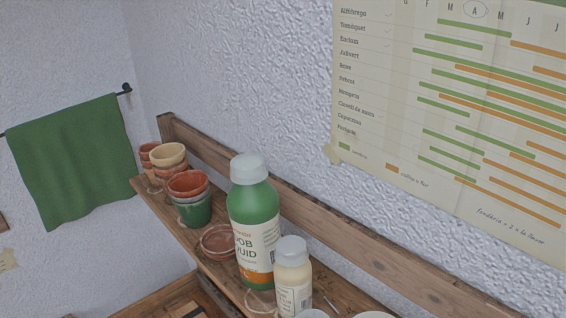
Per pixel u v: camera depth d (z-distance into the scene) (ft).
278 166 2.194
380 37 1.256
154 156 2.689
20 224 3.510
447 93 1.127
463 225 1.272
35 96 3.227
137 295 5.009
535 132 0.921
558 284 0.994
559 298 1.003
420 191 1.380
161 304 3.933
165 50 2.935
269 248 1.804
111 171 3.803
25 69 3.064
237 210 1.673
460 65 1.049
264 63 1.901
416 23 1.114
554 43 0.782
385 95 1.347
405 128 1.330
